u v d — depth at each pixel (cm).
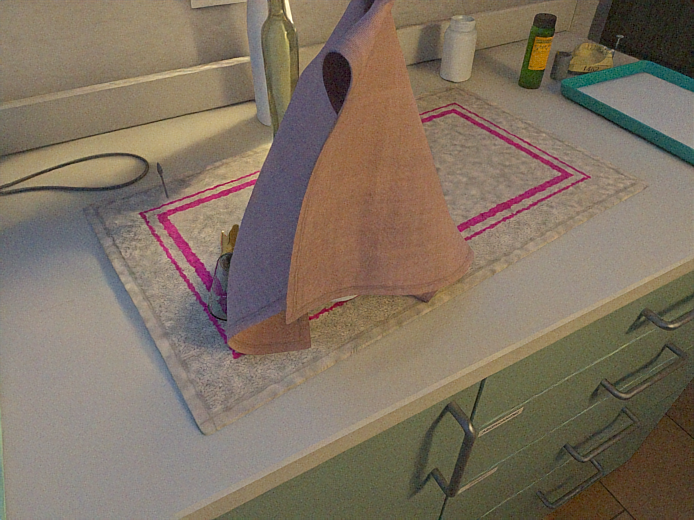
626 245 50.1
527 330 42.0
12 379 38.4
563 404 63.4
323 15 75.0
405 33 79.2
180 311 42.9
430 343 41.0
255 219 36.3
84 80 64.7
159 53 67.1
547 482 87.0
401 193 32.6
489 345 40.9
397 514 57.3
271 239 35.9
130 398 37.2
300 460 34.4
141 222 51.9
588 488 121.0
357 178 30.7
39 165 60.6
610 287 45.8
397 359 39.8
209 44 69.6
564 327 43.4
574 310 43.7
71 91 61.9
